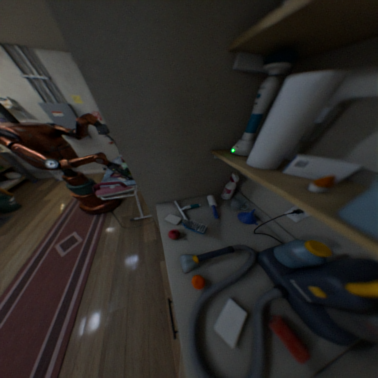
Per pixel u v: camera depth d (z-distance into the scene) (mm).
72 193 1513
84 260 1225
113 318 895
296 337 326
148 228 1571
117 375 705
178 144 538
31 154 839
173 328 425
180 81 374
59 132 1123
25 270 1141
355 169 299
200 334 356
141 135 466
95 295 1003
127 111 396
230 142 608
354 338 314
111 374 707
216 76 388
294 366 314
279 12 220
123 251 1314
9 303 949
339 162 307
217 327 354
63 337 814
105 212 1747
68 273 1127
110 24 267
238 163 460
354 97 317
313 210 251
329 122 369
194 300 419
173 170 649
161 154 554
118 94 359
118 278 1105
